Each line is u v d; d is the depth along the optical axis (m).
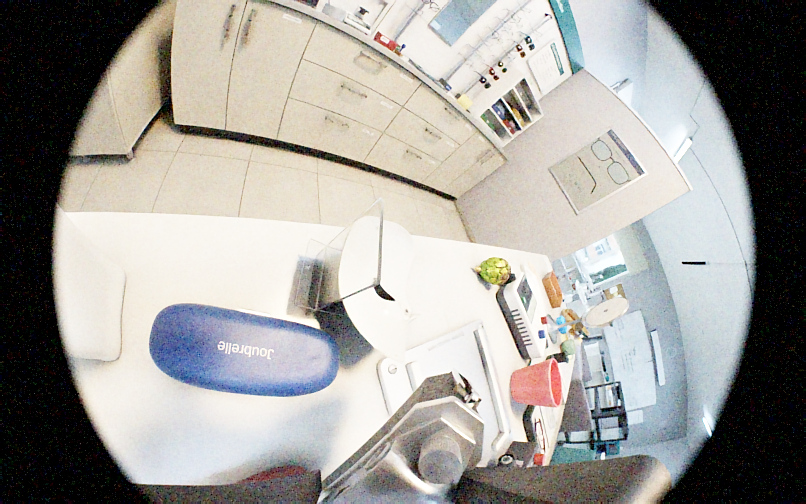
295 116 0.897
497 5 0.649
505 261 0.415
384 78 0.844
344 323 0.211
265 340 0.123
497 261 0.412
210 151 0.768
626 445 2.477
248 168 0.905
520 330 0.425
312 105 0.875
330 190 1.235
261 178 0.942
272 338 0.127
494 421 0.272
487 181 2.017
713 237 0.834
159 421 0.062
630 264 3.418
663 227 2.204
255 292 0.164
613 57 0.827
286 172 1.066
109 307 0.056
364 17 0.688
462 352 0.293
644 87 1.002
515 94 1.226
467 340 0.313
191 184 0.661
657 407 2.163
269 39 0.481
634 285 3.330
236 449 0.093
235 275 0.156
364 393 0.188
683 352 1.975
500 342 0.396
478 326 0.349
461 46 0.942
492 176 1.966
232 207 0.784
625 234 3.519
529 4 0.603
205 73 0.461
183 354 0.081
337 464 0.135
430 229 1.774
